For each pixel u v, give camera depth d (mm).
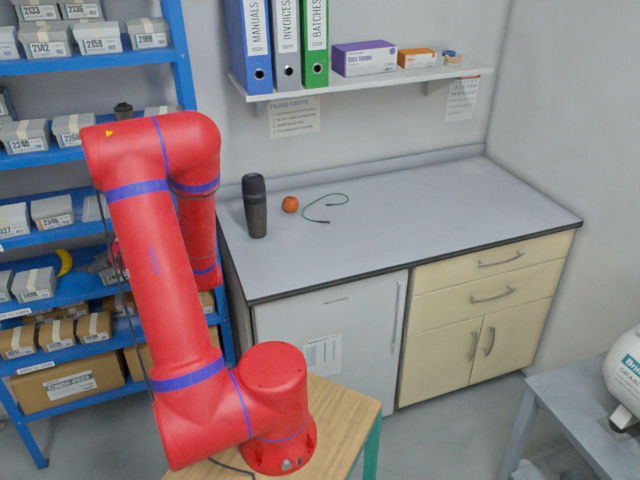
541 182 2011
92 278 1720
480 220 1841
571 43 1745
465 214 1877
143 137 1022
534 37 1900
